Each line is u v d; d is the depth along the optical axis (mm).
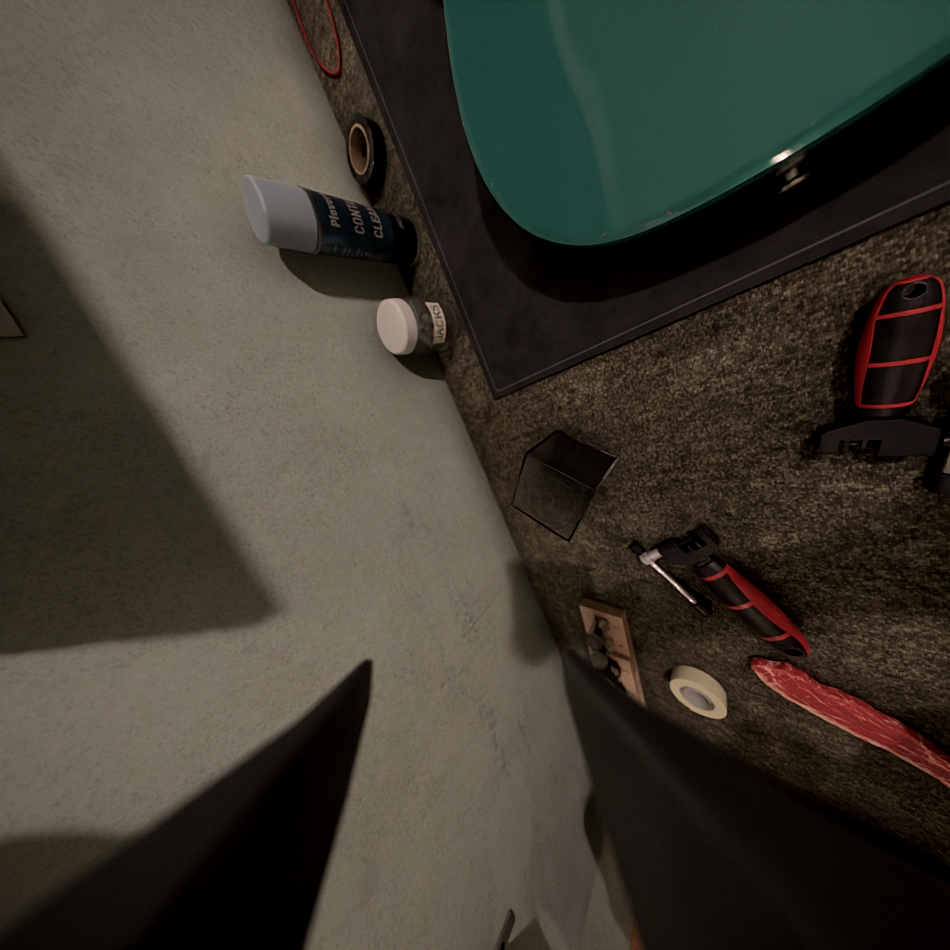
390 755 285
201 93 258
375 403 332
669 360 232
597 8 146
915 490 178
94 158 206
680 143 151
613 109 160
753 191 169
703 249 192
